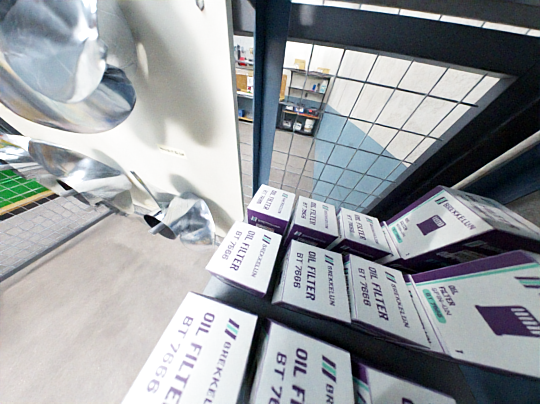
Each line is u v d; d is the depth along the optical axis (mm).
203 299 119
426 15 465
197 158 344
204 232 429
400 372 160
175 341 97
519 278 88
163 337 97
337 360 101
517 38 119
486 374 151
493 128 165
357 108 971
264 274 143
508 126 156
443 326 120
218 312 114
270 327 112
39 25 99
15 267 692
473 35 126
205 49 178
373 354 170
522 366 78
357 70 1289
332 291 139
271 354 99
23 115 187
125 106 221
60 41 98
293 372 94
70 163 411
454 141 191
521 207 166
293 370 94
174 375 85
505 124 156
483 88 241
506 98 147
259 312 190
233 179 363
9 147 442
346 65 2109
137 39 190
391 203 304
